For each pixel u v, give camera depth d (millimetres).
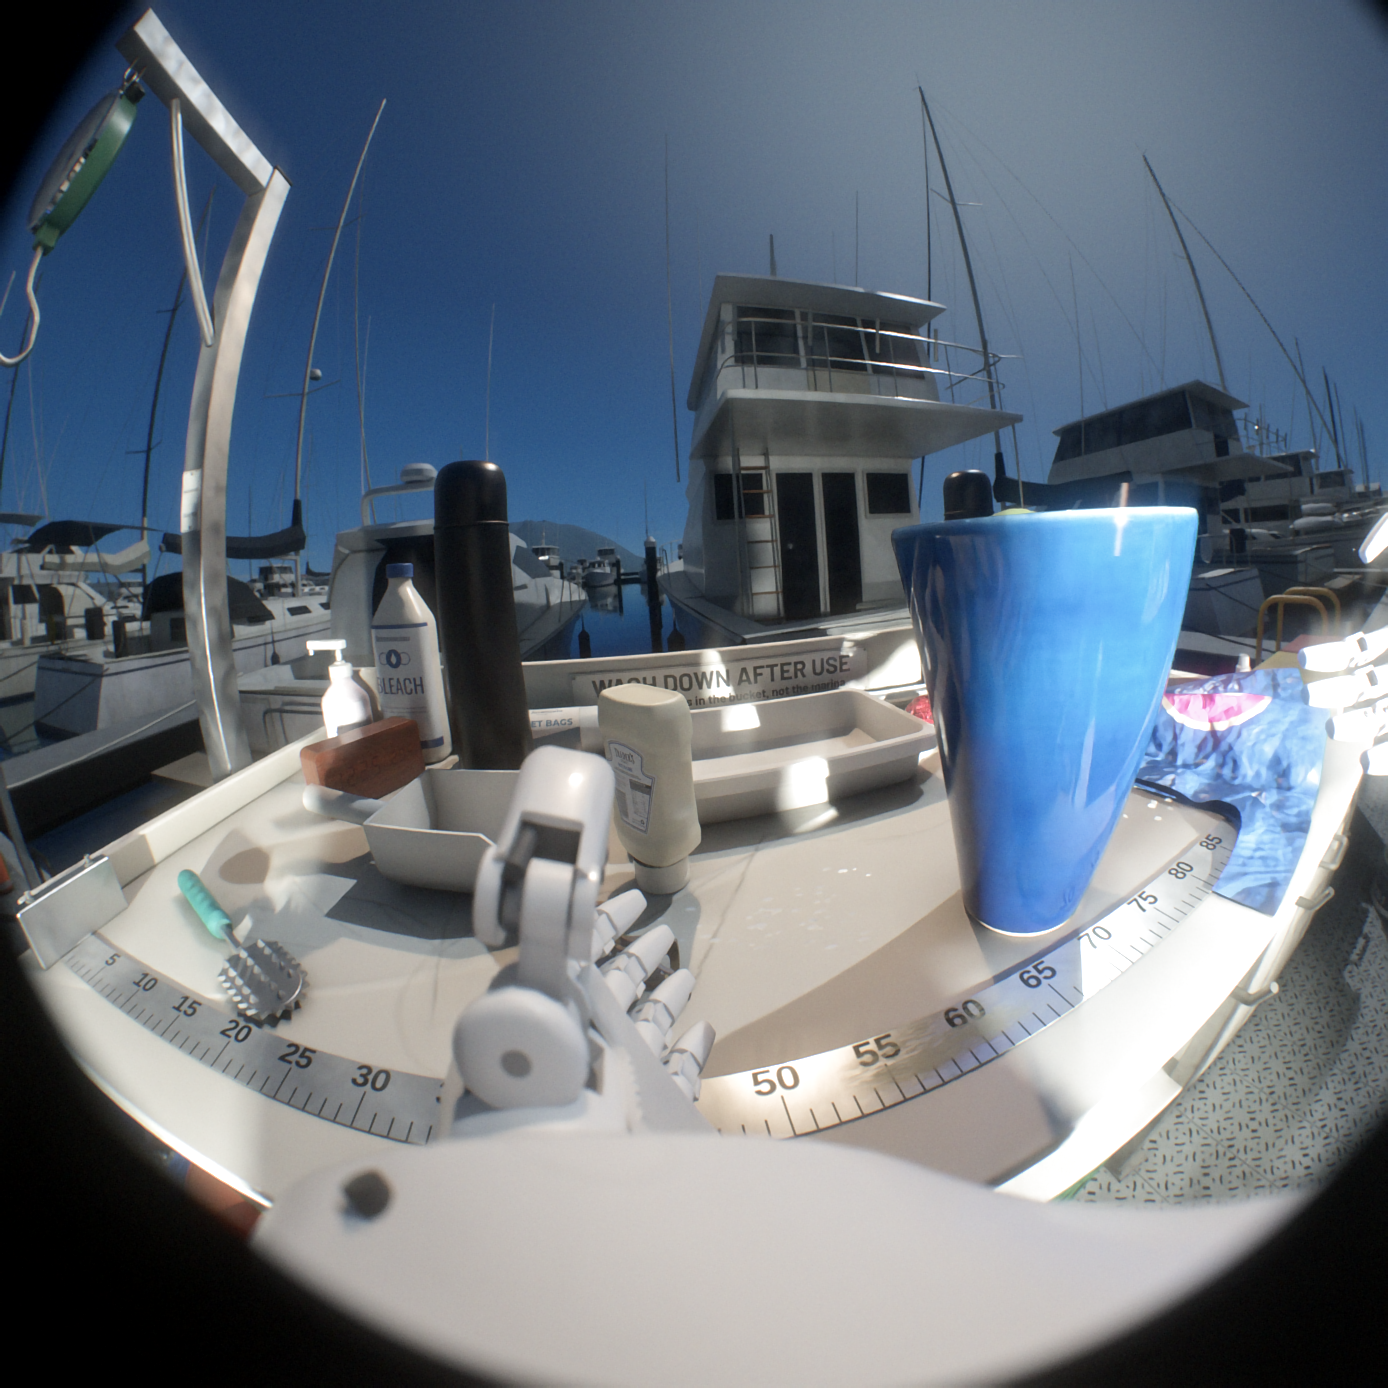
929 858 310
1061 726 176
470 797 346
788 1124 116
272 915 174
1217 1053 342
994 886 212
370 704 542
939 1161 87
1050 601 169
